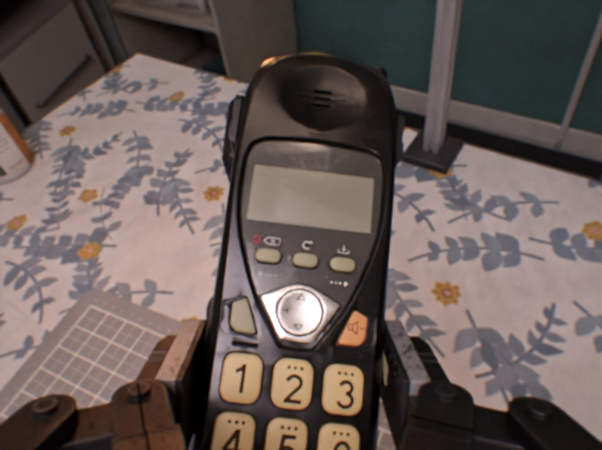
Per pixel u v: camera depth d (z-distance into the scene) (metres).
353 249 0.143
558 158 1.574
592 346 0.421
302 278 0.140
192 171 0.650
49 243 0.591
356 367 0.131
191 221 0.586
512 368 0.417
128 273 0.543
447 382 0.112
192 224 0.583
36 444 0.090
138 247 0.568
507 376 0.413
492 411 0.109
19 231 0.613
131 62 0.881
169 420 0.098
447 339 0.443
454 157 0.591
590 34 1.346
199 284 0.521
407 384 0.115
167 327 0.486
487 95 1.654
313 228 0.145
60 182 0.670
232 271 0.138
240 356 0.130
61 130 0.758
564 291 0.461
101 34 1.796
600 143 1.538
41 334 0.502
